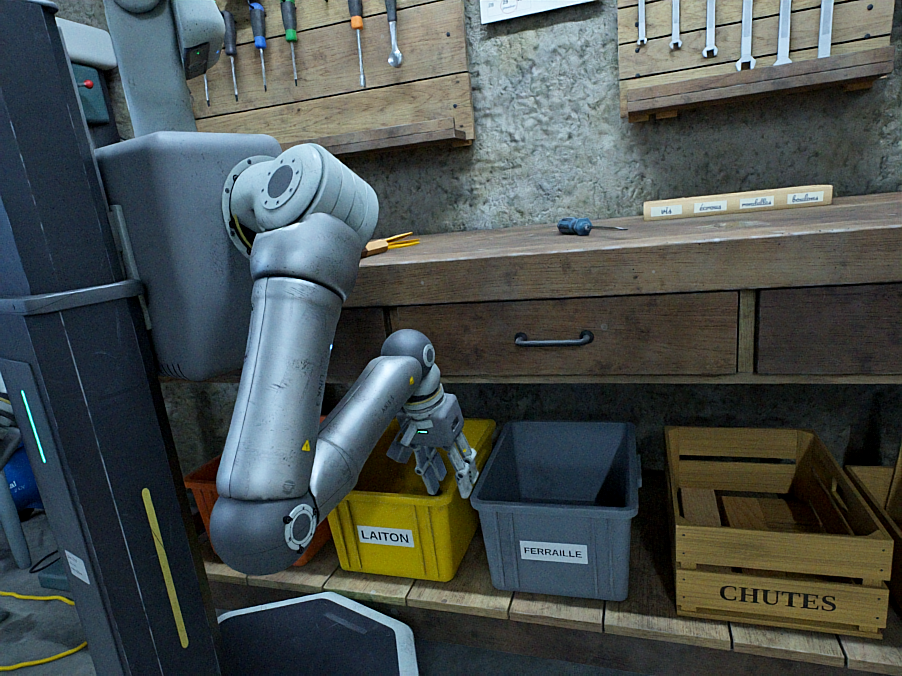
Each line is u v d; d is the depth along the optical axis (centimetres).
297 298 56.0
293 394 54.7
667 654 99.8
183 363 65.3
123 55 67.3
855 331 76.1
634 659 102.0
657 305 82.7
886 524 102.3
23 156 54.9
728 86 115.4
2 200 55.4
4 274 60.2
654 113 129.8
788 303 77.6
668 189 136.1
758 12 117.9
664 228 99.4
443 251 101.6
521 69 139.7
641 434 154.9
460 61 137.7
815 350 78.2
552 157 142.6
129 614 65.7
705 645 96.5
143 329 65.2
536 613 105.3
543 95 139.5
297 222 57.7
